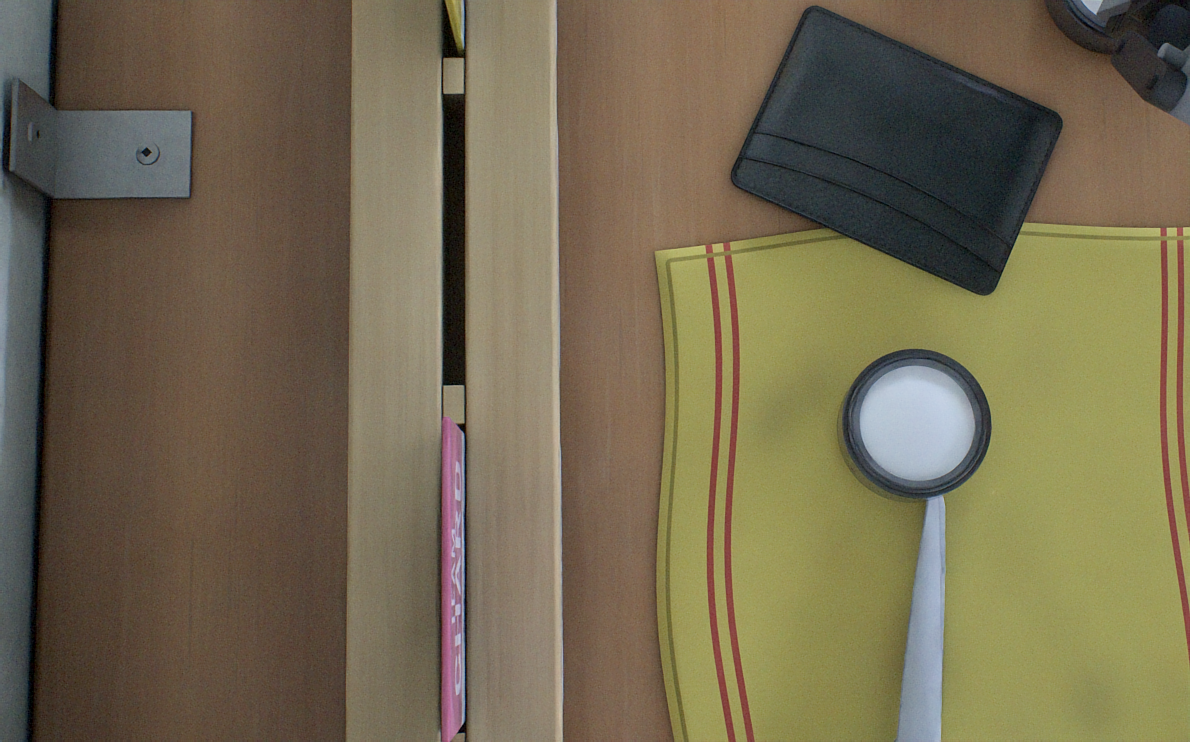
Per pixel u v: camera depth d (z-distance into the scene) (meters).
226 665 0.589
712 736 0.600
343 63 0.624
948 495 0.621
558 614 0.557
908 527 0.618
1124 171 0.647
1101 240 0.640
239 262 0.610
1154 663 0.619
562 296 0.619
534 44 0.584
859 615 0.612
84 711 0.582
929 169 0.633
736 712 0.602
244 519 0.597
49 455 0.593
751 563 0.610
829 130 0.632
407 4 0.582
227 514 0.596
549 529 0.560
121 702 0.584
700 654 0.603
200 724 0.585
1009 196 0.634
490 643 0.553
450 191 0.609
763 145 0.630
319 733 0.588
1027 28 0.652
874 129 0.633
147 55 0.618
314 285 0.611
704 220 0.628
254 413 0.602
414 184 0.573
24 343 0.585
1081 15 0.635
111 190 0.607
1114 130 0.649
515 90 0.581
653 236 0.626
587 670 0.600
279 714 0.588
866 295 0.629
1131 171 0.647
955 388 0.608
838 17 0.642
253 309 0.608
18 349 0.578
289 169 0.616
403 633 0.551
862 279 0.629
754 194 0.629
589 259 0.622
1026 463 0.626
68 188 0.606
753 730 0.601
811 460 0.618
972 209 0.632
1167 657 0.620
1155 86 0.514
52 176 0.602
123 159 0.609
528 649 0.554
